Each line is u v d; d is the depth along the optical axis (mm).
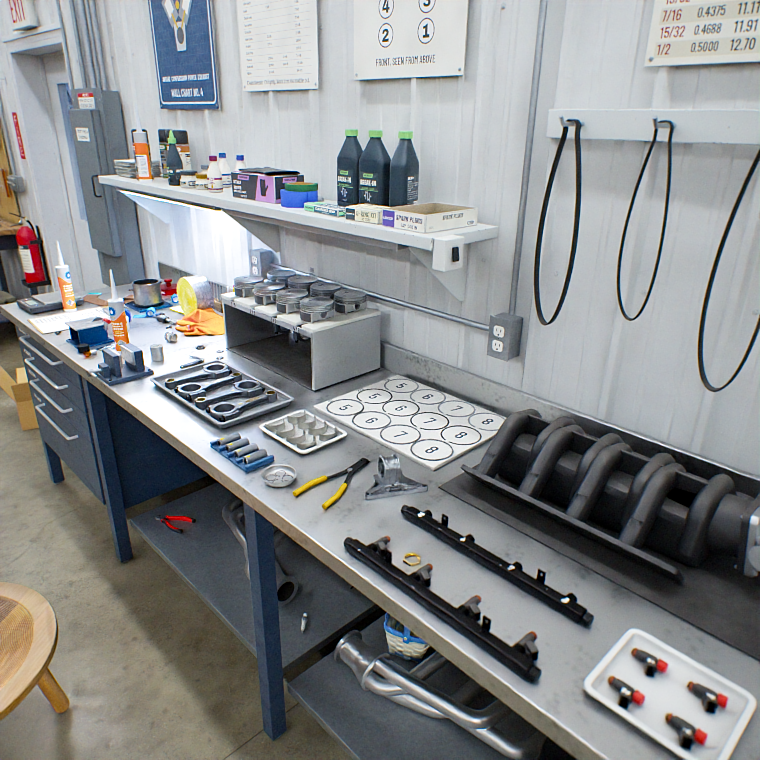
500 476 1435
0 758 1739
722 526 1092
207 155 2570
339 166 1829
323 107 1985
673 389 1397
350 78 1865
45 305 2572
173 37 2475
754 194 1167
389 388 1875
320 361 1846
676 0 1171
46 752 1757
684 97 1225
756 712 873
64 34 3217
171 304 2681
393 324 2016
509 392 1694
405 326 1954
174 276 3009
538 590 1066
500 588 1097
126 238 3191
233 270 2663
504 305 1677
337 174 1849
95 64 2953
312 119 2011
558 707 876
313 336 1797
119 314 2083
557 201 1482
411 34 1633
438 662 1713
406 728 1625
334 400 1782
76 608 2271
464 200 1680
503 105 1518
